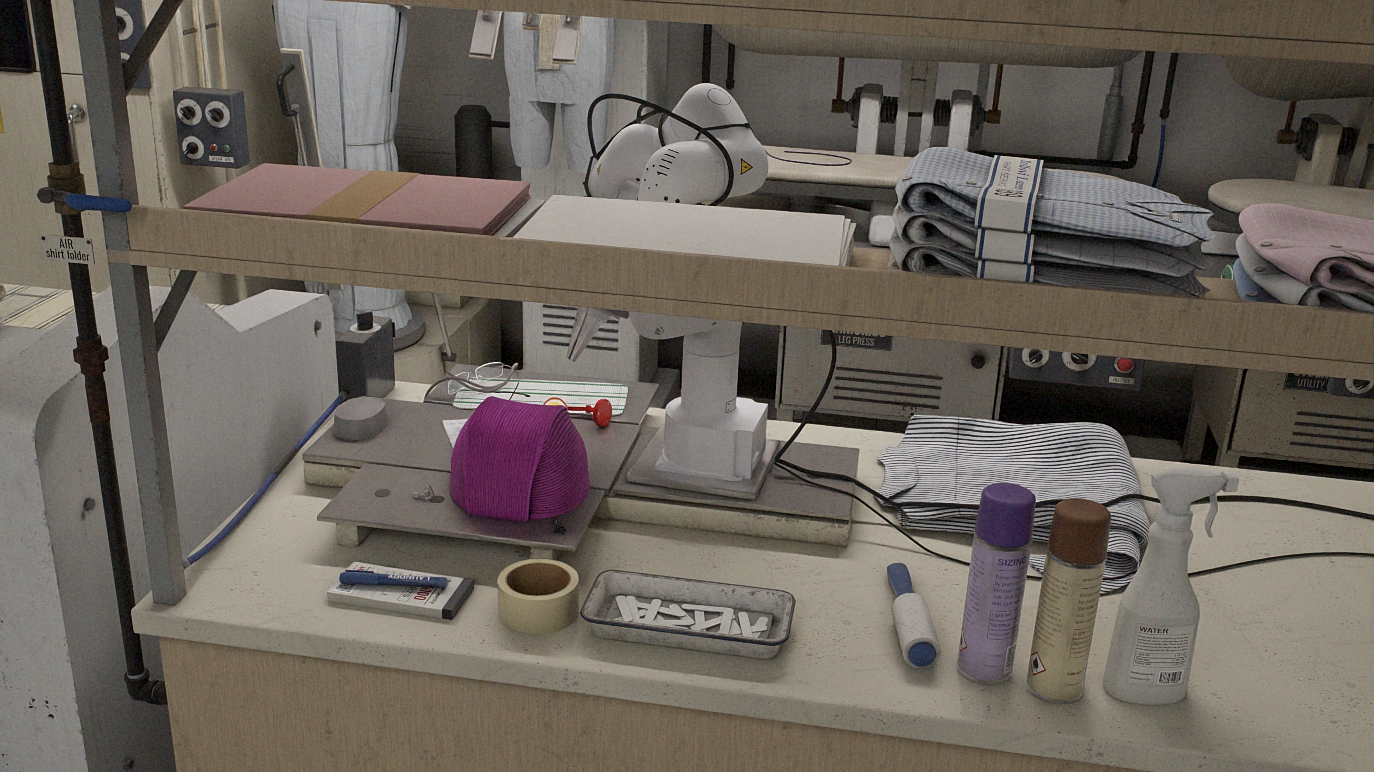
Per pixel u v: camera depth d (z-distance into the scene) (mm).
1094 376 3362
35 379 1641
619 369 4240
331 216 1471
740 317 1407
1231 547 1919
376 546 1833
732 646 1609
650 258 1400
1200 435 4218
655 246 1444
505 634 1647
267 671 1693
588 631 1660
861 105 3889
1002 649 1569
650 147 1872
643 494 1902
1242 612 1757
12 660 1717
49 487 1623
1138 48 1242
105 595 1765
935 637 1608
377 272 1461
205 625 1655
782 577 1796
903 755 1576
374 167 3850
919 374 3827
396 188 1590
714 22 1299
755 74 4373
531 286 1436
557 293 1432
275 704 1711
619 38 3854
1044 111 4260
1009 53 3609
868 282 1369
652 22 3890
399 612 1684
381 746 1707
